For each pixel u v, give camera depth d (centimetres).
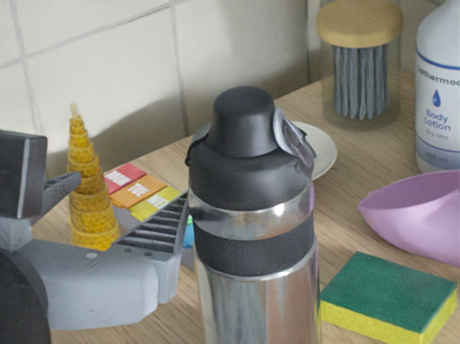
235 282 71.3
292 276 71.6
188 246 92.5
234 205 68.6
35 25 107.3
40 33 107.9
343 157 105.3
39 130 112.2
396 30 104.5
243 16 120.3
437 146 98.8
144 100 117.6
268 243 69.9
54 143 113.7
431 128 98.4
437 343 85.1
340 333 86.8
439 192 95.8
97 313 65.0
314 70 128.8
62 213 101.7
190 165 70.3
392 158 104.6
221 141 68.5
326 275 92.3
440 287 86.4
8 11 105.2
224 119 67.9
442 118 97.1
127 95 116.2
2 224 63.4
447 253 87.9
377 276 87.9
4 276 59.2
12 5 105.4
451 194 88.1
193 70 119.5
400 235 90.4
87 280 64.4
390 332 84.7
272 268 70.9
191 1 115.9
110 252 66.8
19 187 62.4
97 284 64.5
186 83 119.7
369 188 101.2
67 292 64.4
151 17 114.0
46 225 100.5
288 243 70.5
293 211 69.6
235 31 120.5
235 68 122.5
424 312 84.3
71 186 80.7
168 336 87.9
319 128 109.5
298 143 69.7
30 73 109.0
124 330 88.9
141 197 98.2
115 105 115.9
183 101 120.7
